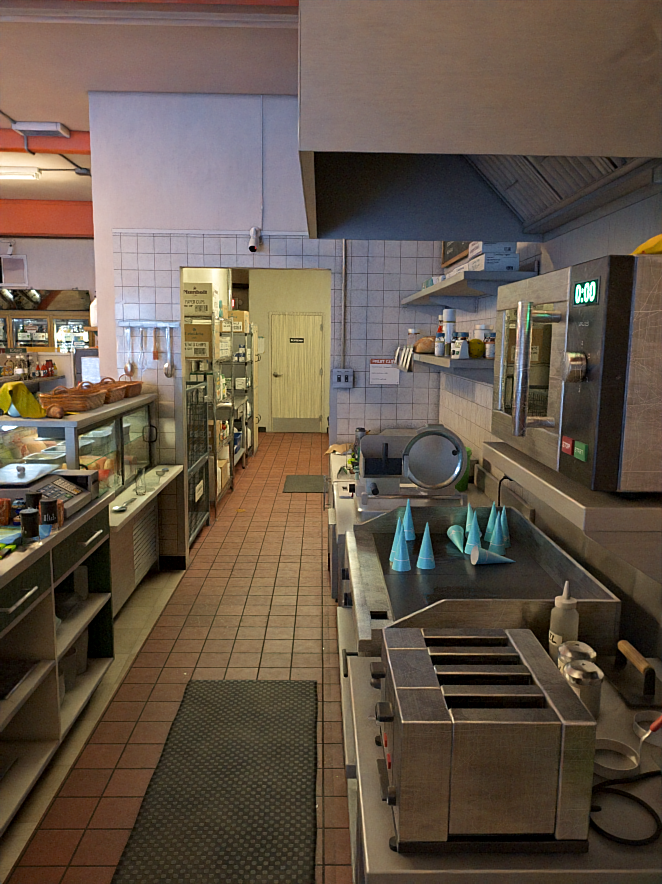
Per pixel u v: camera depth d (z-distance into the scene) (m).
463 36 1.267
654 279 0.809
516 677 1.050
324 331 11.354
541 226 2.288
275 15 3.119
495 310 3.132
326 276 11.225
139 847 2.142
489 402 3.227
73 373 8.539
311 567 4.799
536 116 1.291
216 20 3.128
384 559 2.165
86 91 4.248
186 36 3.451
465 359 2.568
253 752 2.640
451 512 2.456
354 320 4.491
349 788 2.146
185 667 3.326
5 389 3.120
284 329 11.342
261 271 11.190
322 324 11.322
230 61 3.757
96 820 2.270
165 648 3.526
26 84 4.142
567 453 0.920
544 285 1.033
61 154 5.725
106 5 3.086
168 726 2.822
